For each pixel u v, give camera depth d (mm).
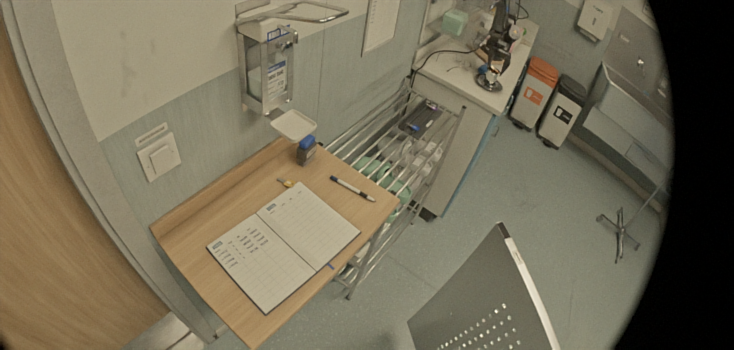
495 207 1978
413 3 1166
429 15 1318
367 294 1555
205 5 534
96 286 747
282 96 721
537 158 2355
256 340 567
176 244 712
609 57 1897
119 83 477
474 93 1315
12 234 469
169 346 1251
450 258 1707
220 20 578
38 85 346
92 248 689
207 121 688
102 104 468
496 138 2509
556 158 2369
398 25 1158
